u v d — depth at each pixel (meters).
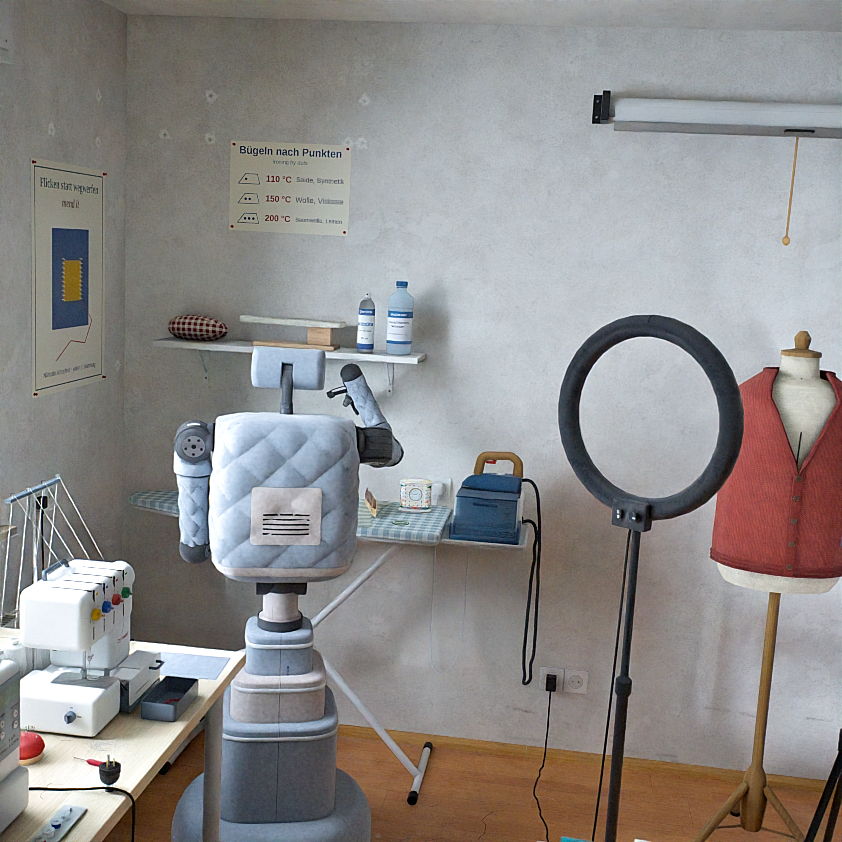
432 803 3.512
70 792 2.003
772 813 3.571
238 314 3.785
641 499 2.474
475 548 3.790
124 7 3.574
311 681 3.000
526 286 3.628
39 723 2.215
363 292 3.710
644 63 3.470
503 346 3.670
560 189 3.565
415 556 3.825
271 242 3.730
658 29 3.449
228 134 3.695
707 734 3.771
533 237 3.601
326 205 3.682
